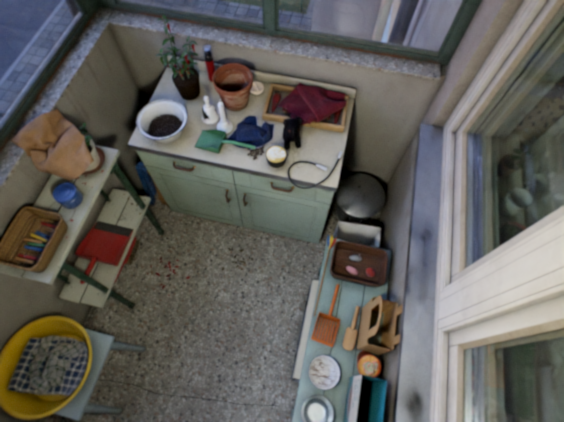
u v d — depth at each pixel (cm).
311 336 157.8
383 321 160.3
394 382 132.7
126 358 195.5
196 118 165.9
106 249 184.2
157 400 186.8
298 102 164.6
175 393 188.2
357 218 209.5
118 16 166.4
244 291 211.3
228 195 184.7
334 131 162.7
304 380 150.2
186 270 216.8
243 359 195.3
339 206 211.9
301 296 210.0
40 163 136.5
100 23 164.3
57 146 136.1
